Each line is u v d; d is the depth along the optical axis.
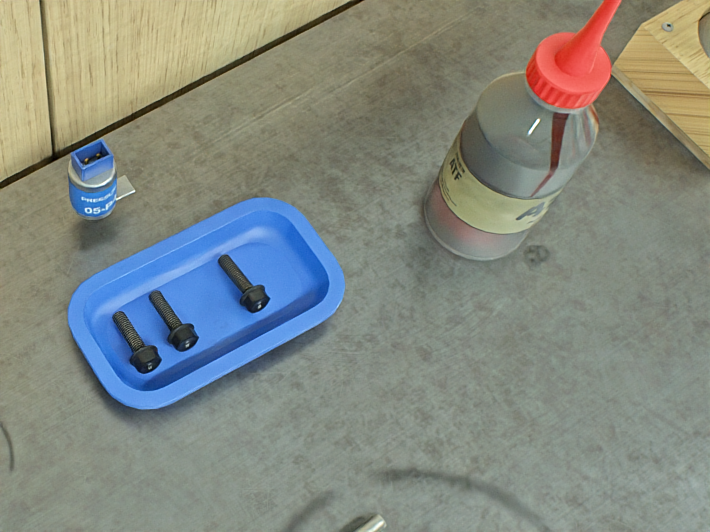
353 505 0.534
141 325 0.571
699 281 0.597
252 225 0.594
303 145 0.627
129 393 0.536
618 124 0.642
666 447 0.553
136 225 0.600
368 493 0.537
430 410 0.557
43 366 0.560
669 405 0.563
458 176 0.551
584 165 0.628
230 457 0.542
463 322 0.580
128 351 0.564
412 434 0.551
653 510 0.538
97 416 0.549
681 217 0.614
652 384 0.568
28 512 0.526
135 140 0.624
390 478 0.541
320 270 0.576
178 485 0.535
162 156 0.620
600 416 0.559
